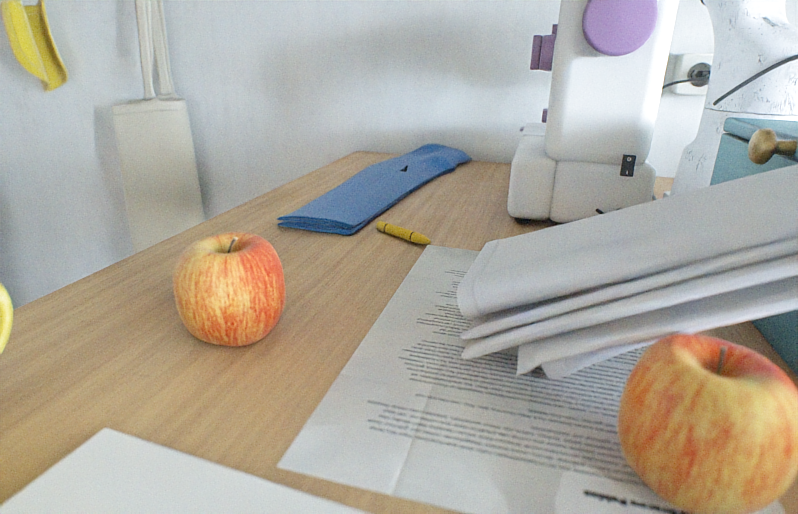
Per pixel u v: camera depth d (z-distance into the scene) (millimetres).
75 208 1347
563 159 599
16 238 1440
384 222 589
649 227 326
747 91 624
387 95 1036
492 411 298
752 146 384
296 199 710
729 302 261
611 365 348
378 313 407
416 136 1048
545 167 604
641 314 284
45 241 1415
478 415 295
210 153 1187
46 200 1365
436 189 790
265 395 305
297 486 242
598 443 276
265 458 258
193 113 1164
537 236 378
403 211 673
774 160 404
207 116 1157
